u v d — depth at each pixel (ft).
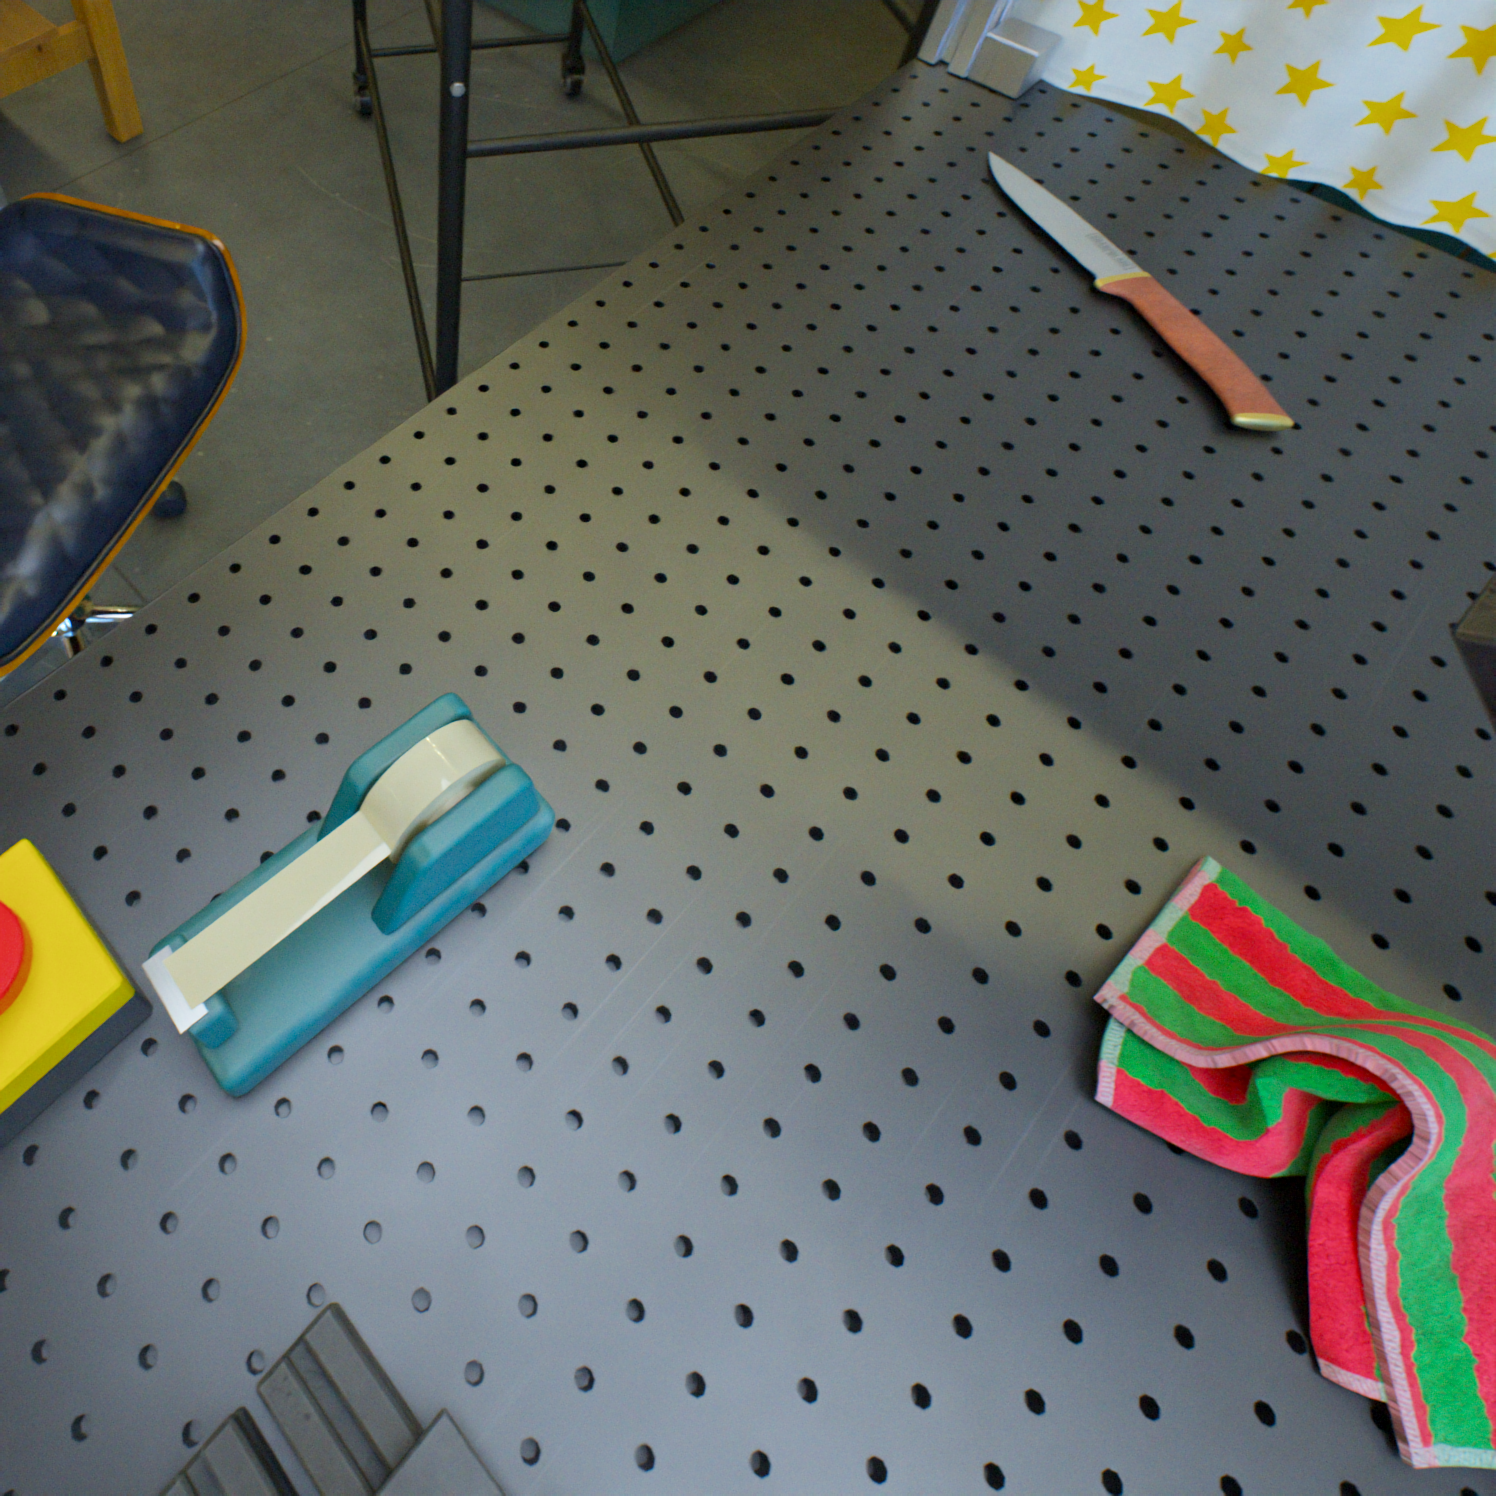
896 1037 1.268
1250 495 1.751
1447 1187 1.075
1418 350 1.946
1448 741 1.484
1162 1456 1.039
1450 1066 1.081
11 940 1.108
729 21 8.297
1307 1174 1.144
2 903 1.133
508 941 1.342
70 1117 1.231
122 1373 1.090
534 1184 1.184
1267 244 2.132
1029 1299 1.115
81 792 1.471
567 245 6.687
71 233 3.643
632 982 1.310
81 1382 1.086
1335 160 2.209
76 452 3.194
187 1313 1.119
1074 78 2.450
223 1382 1.085
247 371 6.058
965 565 1.676
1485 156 2.019
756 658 1.581
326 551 1.712
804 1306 1.115
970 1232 1.151
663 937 1.342
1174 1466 1.035
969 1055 1.255
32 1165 1.203
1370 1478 1.027
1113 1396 1.067
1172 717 1.513
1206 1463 1.036
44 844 1.427
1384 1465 1.033
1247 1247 1.139
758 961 1.323
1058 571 1.666
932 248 2.141
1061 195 2.238
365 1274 1.137
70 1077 1.229
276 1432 1.061
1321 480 1.767
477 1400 1.073
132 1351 1.101
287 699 1.568
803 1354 1.091
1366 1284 1.066
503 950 1.336
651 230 6.764
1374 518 1.718
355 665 1.585
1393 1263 1.064
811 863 1.395
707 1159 1.196
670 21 8.139
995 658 1.575
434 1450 0.963
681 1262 1.139
